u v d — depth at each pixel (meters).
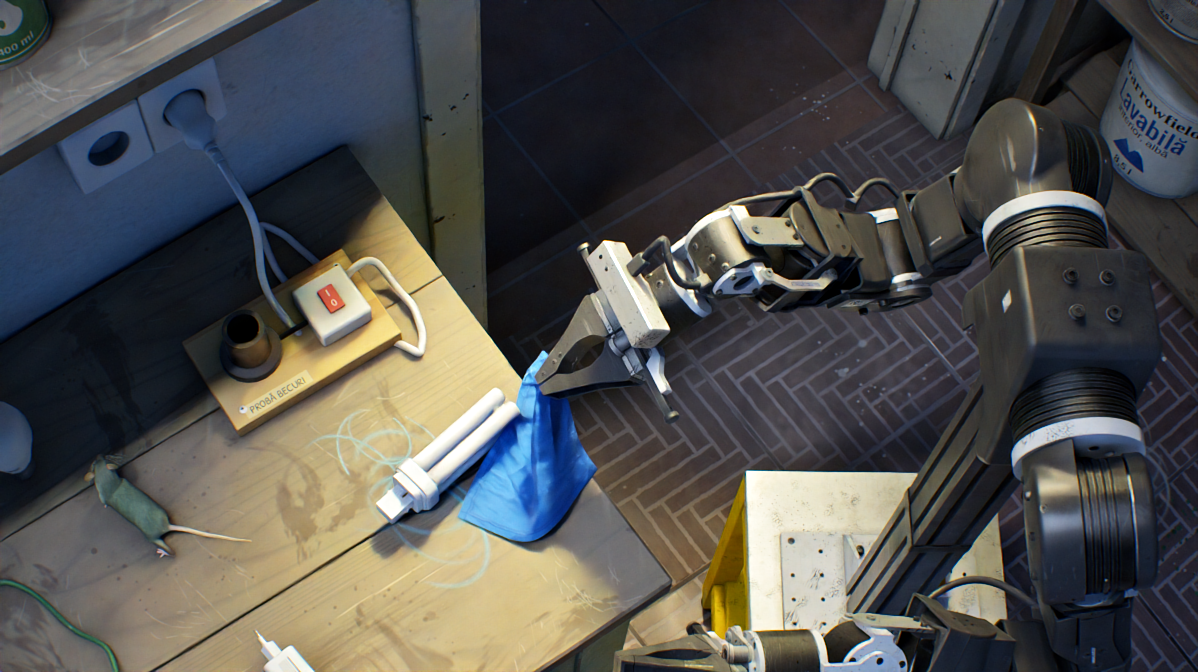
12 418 1.232
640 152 2.574
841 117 2.634
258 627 1.264
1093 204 1.107
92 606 1.262
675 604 2.208
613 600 1.294
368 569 1.295
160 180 1.358
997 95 2.634
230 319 1.324
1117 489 0.989
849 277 1.291
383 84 1.468
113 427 1.342
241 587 1.280
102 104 0.867
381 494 1.328
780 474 1.798
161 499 1.313
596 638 1.296
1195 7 2.066
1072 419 1.020
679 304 1.214
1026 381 1.048
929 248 1.259
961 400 2.387
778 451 2.330
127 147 1.214
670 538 2.255
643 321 1.173
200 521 1.306
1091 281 1.046
